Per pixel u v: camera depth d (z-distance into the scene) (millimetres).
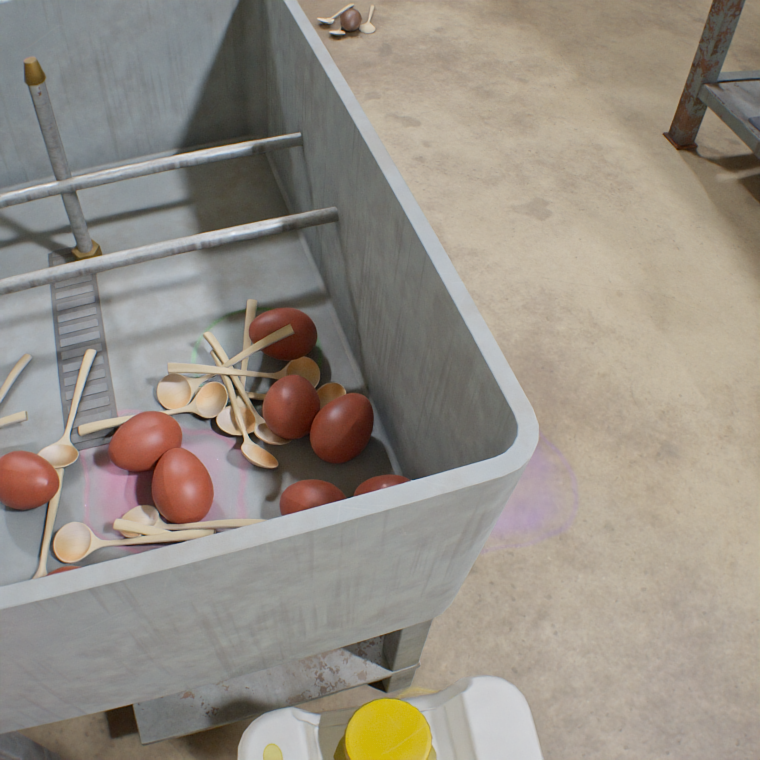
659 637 1051
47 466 719
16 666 485
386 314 721
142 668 565
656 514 1173
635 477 1213
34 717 599
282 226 795
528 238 1539
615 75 1958
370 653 920
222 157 868
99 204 1022
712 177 1706
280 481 778
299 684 892
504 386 510
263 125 1093
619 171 1694
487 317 1405
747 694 997
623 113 1844
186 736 948
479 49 1995
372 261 727
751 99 1593
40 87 731
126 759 923
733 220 1615
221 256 967
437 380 626
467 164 1677
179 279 941
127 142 1056
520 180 1651
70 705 596
